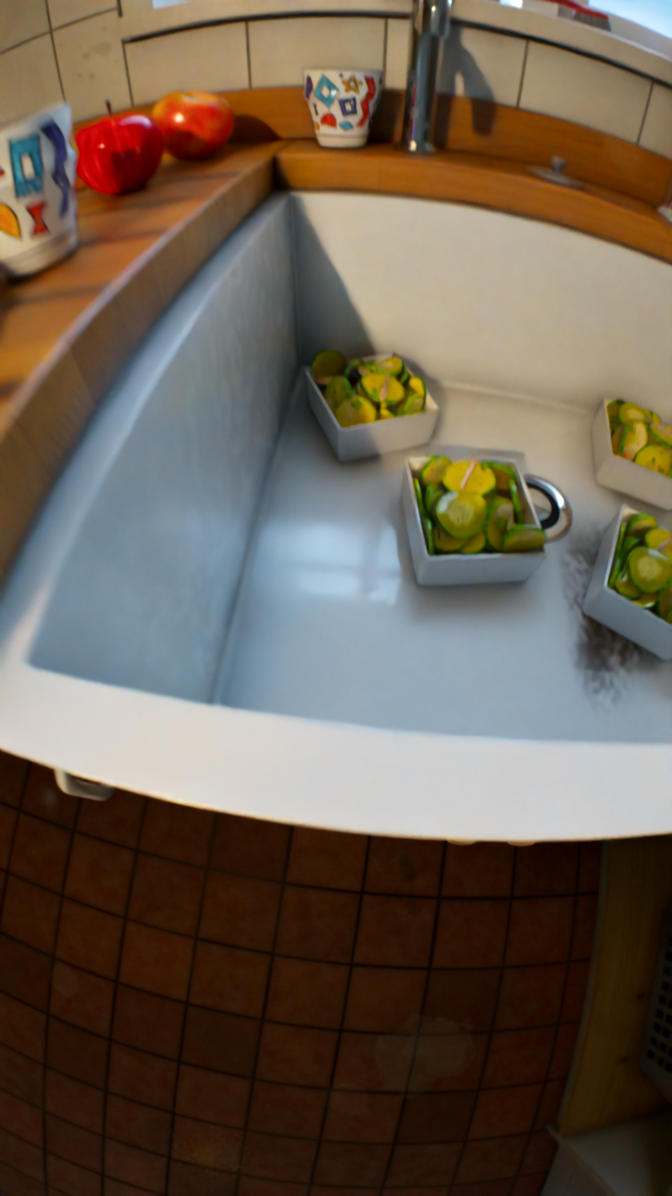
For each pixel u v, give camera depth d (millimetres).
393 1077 604
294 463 469
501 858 839
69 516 157
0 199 137
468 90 299
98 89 301
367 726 344
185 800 113
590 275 369
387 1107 564
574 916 763
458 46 251
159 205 238
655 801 108
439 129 345
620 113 267
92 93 305
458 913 787
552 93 275
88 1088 544
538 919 767
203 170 294
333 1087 595
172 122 270
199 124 277
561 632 379
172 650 261
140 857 840
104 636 183
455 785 114
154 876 822
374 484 455
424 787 114
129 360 200
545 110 297
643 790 110
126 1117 515
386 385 428
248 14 226
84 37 229
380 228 377
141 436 193
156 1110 537
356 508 441
